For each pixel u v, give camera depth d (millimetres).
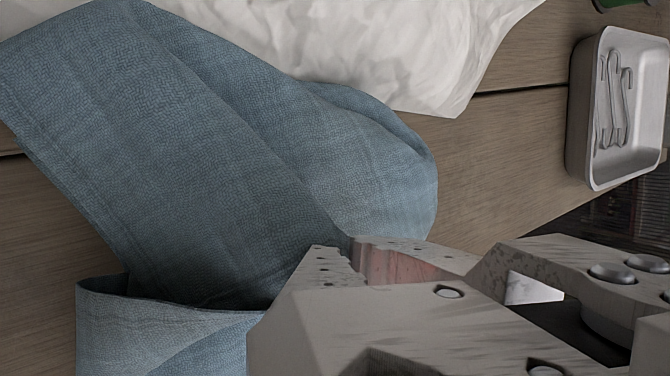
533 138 371
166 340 129
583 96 382
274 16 166
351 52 192
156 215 141
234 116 131
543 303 69
